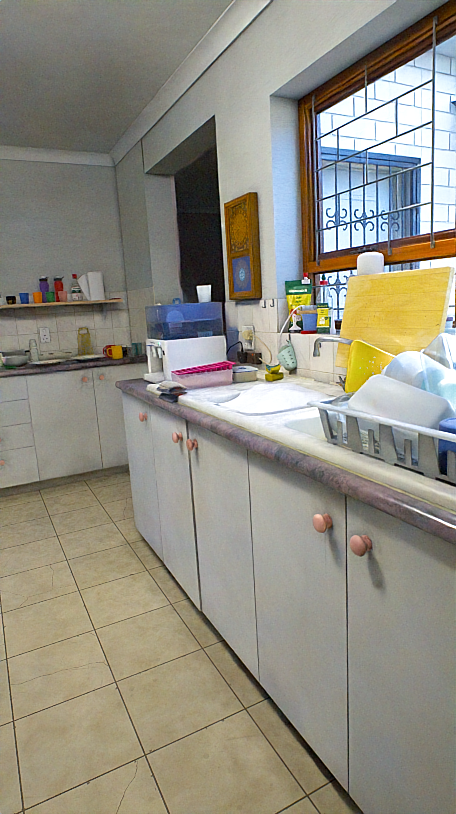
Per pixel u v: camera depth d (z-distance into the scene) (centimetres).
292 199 216.7
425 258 167.2
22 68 249.3
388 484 93.3
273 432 129.4
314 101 201.9
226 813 123.2
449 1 143.1
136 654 183.2
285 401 160.4
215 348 242.1
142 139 342.8
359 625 105.1
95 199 401.7
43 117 313.6
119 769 136.9
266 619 144.2
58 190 388.1
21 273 384.7
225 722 150.7
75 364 355.8
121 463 384.5
